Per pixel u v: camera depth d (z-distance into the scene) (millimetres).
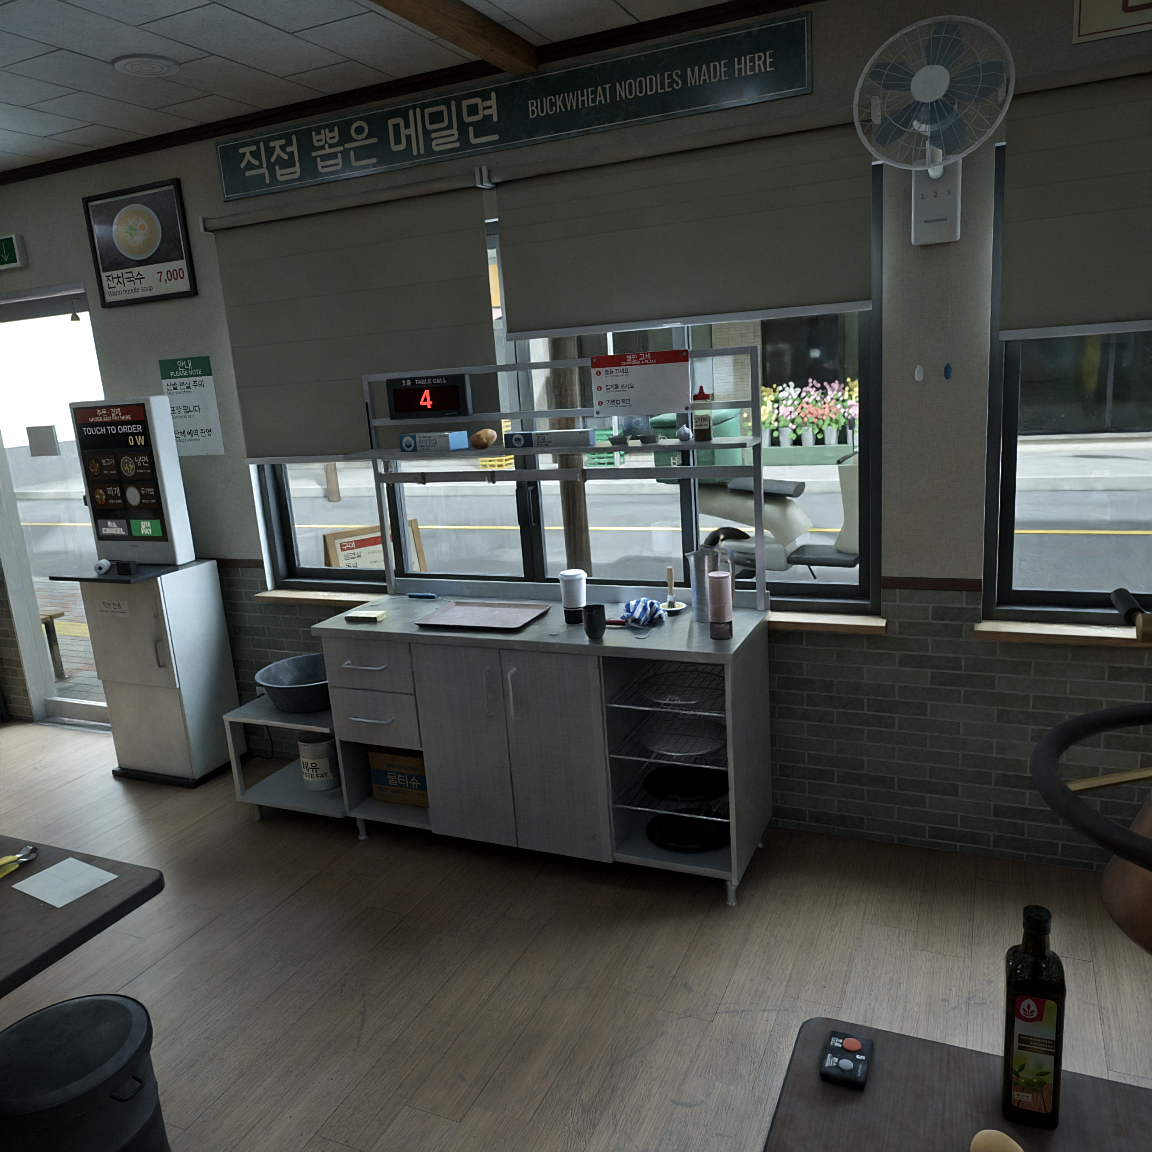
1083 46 2467
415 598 3556
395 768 3464
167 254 3896
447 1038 2420
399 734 3246
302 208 3499
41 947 1693
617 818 3028
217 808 3847
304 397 3745
